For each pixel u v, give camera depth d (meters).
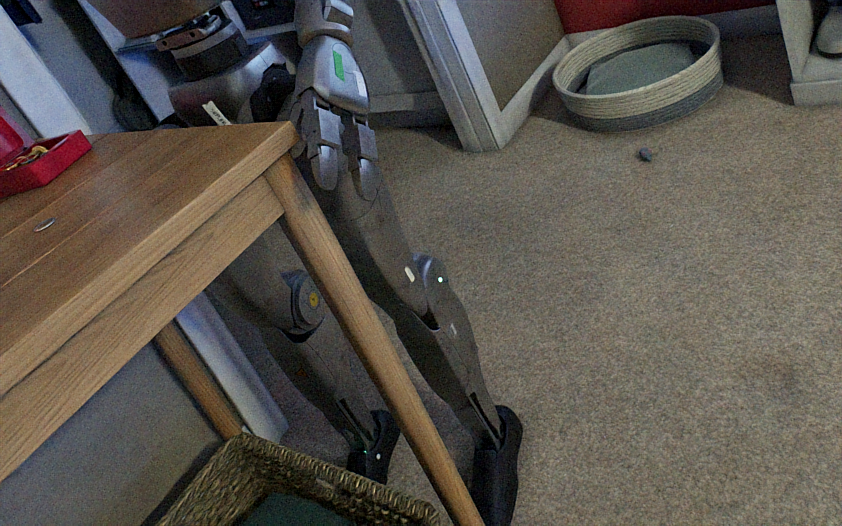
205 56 0.872
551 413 1.190
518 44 2.171
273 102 0.896
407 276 0.944
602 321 1.319
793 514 0.936
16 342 0.505
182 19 0.829
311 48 0.723
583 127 1.963
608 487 1.049
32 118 1.074
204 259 0.643
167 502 1.221
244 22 2.597
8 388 0.499
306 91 0.693
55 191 0.783
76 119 1.127
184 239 0.600
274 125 0.698
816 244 1.296
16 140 0.887
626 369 1.208
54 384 0.546
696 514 0.975
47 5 3.519
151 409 1.205
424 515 0.872
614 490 1.042
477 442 1.119
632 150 1.776
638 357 1.220
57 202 0.746
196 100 0.885
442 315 1.004
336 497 1.006
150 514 1.199
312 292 1.107
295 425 1.401
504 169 1.935
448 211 1.857
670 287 1.330
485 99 1.997
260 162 0.662
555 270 1.490
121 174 0.747
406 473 1.202
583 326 1.326
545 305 1.411
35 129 1.084
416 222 1.872
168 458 1.225
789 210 1.393
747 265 1.309
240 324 1.782
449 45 1.916
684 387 1.140
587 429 1.140
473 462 1.114
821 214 1.355
